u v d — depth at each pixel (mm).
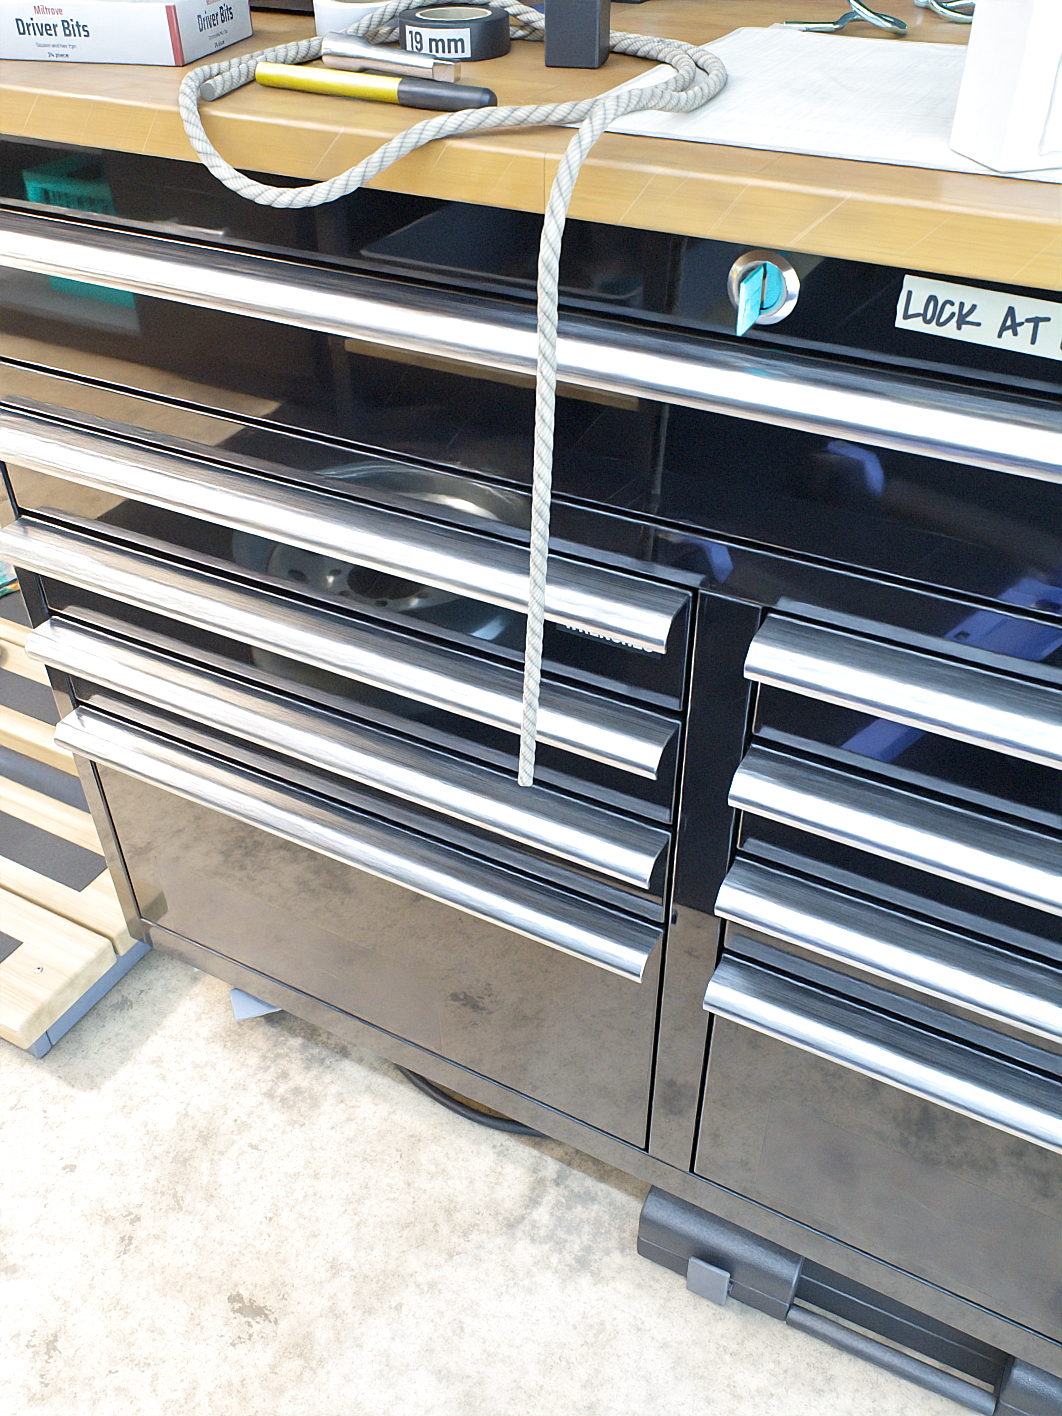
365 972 1038
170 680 901
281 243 657
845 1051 754
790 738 677
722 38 708
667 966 839
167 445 791
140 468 781
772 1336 1055
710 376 549
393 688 766
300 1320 1071
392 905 961
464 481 687
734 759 705
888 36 712
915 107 566
